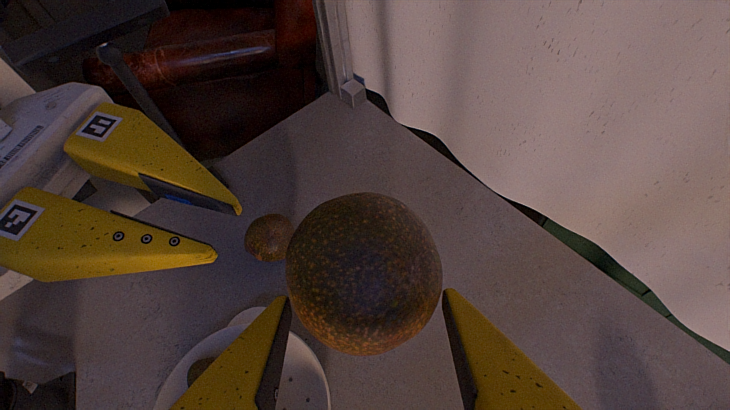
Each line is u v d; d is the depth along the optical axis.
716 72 0.329
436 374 0.490
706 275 0.439
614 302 0.522
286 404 0.483
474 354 0.135
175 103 1.249
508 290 0.543
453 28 0.522
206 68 1.125
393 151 0.703
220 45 1.109
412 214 0.161
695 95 0.352
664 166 0.417
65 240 0.177
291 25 1.027
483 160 0.614
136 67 1.084
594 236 0.563
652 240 0.480
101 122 0.213
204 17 1.457
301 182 0.681
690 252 0.445
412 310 0.143
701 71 0.336
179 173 0.202
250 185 0.687
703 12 0.310
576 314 0.517
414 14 0.549
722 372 0.465
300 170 0.697
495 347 0.137
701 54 0.328
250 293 0.573
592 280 0.541
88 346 0.549
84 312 0.578
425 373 0.492
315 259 0.146
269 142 0.742
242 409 0.121
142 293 0.587
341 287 0.140
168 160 0.205
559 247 0.572
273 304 0.169
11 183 0.191
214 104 1.284
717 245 0.412
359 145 0.718
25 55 0.397
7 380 0.444
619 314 0.512
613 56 0.382
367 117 0.758
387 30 0.608
